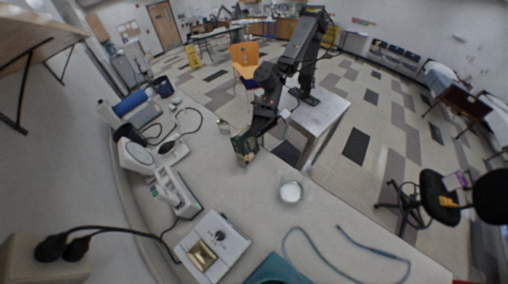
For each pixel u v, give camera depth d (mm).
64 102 309
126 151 371
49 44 132
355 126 1752
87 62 776
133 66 799
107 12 2496
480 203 382
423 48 2180
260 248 339
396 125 1747
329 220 375
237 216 400
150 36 4097
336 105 667
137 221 333
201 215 400
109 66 1946
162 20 4062
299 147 1572
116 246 212
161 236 344
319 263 299
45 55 184
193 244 273
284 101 690
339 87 2399
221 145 577
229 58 3474
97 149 403
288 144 1303
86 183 253
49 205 121
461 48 1493
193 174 494
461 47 1483
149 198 426
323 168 1390
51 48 166
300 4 3637
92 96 604
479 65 1332
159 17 3902
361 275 259
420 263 233
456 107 1294
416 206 802
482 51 1158
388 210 1028
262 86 388
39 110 180
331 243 331
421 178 724
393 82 2705
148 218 379
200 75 2895
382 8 2301
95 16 1702
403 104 2112
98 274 126
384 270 252
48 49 156
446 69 1793
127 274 179
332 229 357
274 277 235
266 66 359
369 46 3213
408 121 1802
